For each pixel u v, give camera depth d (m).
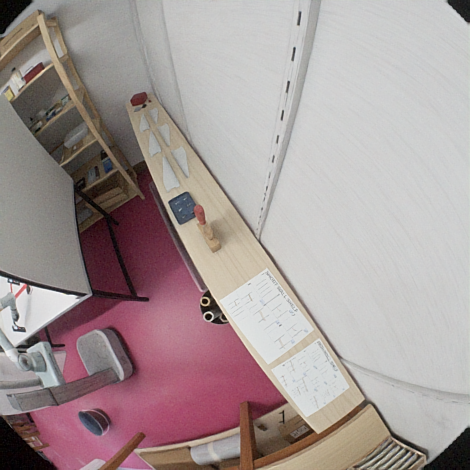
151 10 0.345
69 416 0.661
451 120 0.064
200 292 1.442
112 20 0.505
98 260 1.519
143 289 1.435
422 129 0.097
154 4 0.296
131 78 1.045
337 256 0.332
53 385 0.387
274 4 0.117
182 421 0.948
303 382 0.502
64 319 1.237
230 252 0.705
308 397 0.472
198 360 1.217
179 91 0.651
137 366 1.152
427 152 0.104
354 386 0.471
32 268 0.387
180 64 0.475
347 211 0.254
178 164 0.866
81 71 0.708
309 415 0.433
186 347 1.258
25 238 0.397
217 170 0.786
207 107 0.504
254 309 0.622
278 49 0.178
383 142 0.146
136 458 0.588
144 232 1.642
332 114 0.185
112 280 1.451
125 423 0.842
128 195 1.667
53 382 0.397
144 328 1.301
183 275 1.495
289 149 0.303
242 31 0.195
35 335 1.063
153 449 0.600
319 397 0.467
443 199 0.106
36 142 0.580
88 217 1.573
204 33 0.266
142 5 0.359
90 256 1.531
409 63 0.067
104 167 1.286
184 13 0.250
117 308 1.352
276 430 0.762
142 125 1.024
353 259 0.289
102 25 0.493
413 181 0.134
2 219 0.281
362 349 0.376
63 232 0.695
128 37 0.715
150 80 1.126
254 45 0.203
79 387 0.521
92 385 0.630
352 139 0.182
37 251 0.450
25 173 0.466
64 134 1.011
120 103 1.174
